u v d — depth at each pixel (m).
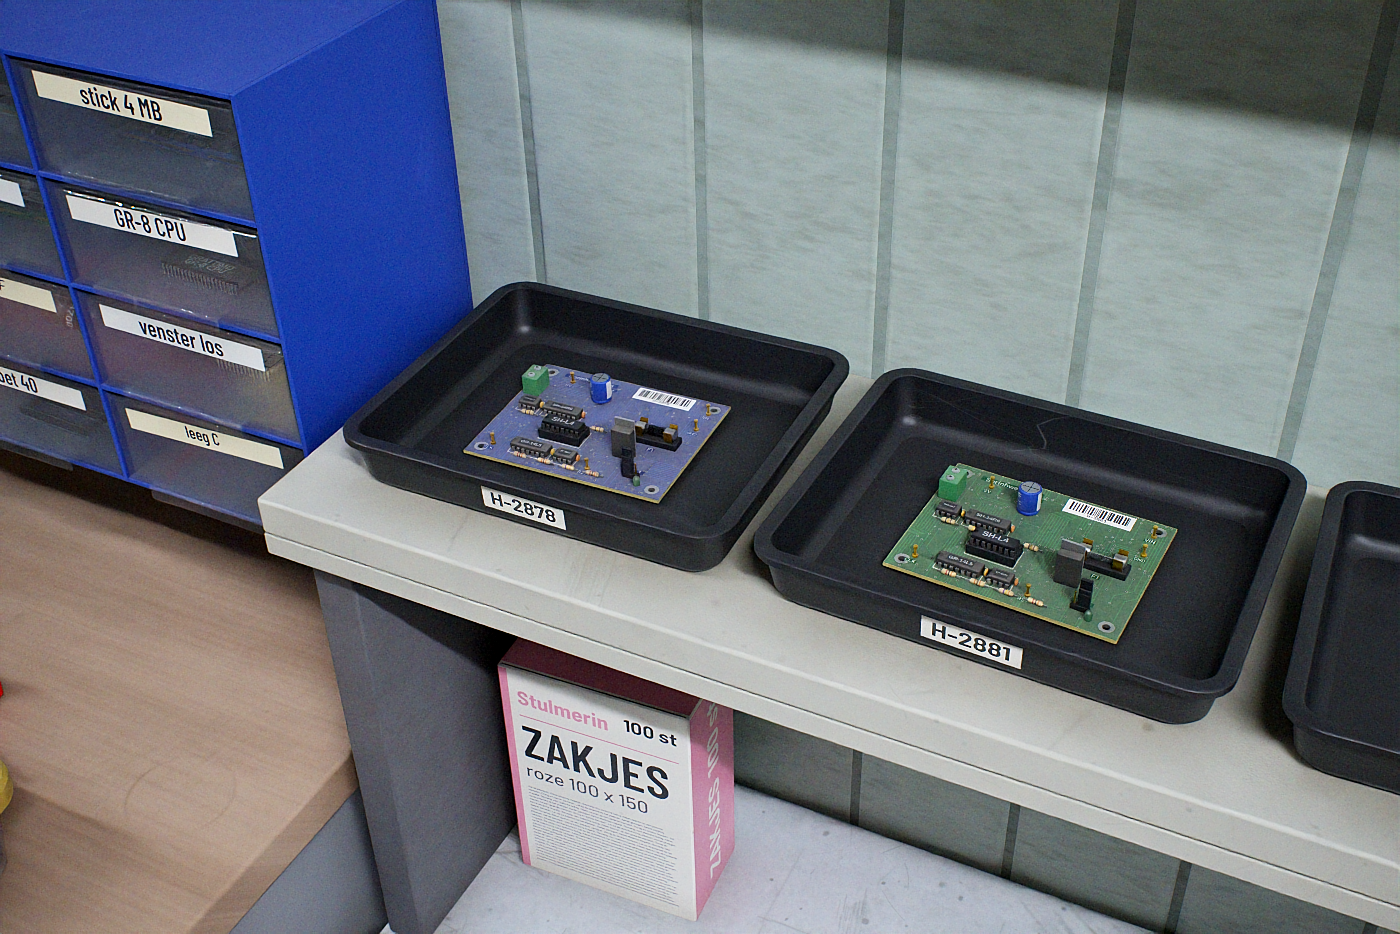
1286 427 0.705
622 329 0.793
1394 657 0.609
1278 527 0.635
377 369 0.815
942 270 0.741
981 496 0.692
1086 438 0.705
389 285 0.806
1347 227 0.644
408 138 0.789
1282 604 0.642
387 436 0.731
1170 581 0.649
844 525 0.684
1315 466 0.708
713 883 0.938
